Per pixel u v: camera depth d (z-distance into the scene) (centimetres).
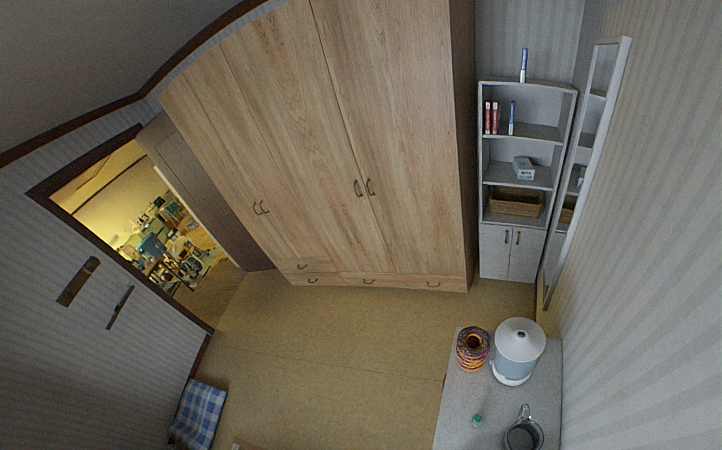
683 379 28.6
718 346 22.4
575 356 80.9
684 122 21.7
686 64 15.5
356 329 190.7
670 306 32.7
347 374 174.5
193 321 163.4
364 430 157.8
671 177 29.0
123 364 87.2
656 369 35.5
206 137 60.3
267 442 150.3
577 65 70.2
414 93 67.9
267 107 59.4
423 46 48.6
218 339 189.4
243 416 157.5
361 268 178.9
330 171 102.1
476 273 213.9
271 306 204.0
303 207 123.4
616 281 53.2
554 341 99.8
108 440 68.7
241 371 174.4
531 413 87.8
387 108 73.5
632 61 28.7
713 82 13.0
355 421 160.2
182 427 136.3
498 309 197.7
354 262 172.7
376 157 97.0
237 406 160.8
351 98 66.6
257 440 150.3
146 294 103.5
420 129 84.1
